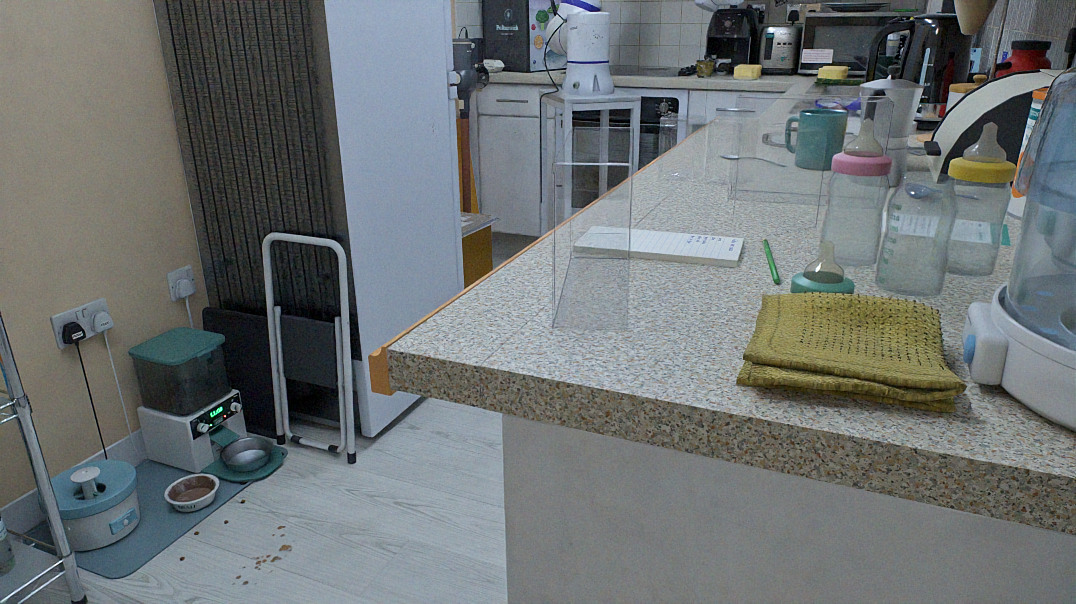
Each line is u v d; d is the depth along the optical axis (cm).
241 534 179.2
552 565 64.6
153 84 196.3
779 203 109.4
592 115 332.7
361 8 182.6
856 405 53.8
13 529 177.0
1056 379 49.3
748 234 94.6
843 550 53.1
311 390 227.1
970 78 180.4
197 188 206.6
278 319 204.1
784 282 78.0
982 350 53.9
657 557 59.8
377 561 170.0
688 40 356.0
